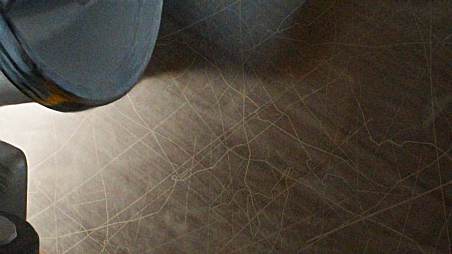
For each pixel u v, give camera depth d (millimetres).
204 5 400
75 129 427
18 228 161
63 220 434
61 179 433
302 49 388
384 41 376
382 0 375
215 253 411
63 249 436
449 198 374
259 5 392
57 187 434
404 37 373
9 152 183
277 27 391
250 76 397
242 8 395
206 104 405
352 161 386
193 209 412
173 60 408
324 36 384
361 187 386
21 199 181
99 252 430
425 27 370
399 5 373
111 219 426
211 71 402
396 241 383
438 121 372
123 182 422
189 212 413
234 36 397
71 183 431
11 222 161
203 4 401
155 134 414
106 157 424
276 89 394
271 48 393
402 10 372
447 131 371
